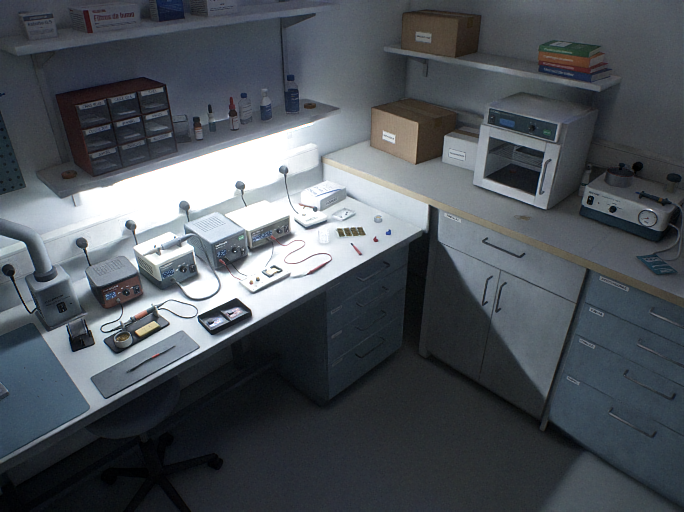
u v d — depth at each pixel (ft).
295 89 6.633
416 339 8.797
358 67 7.923
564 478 6.476
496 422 7.268
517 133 6.289
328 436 7.100
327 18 7.130
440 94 8.428
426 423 7.274
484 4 7.275
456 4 7.591
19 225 4.788
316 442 7.016
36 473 6.545
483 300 6.745
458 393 7.746
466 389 7.813
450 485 6.431
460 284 7.105
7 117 4.844
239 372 8.161
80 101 4.689
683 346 5.148
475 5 7.380
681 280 5.123
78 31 4.662
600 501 6.186
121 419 5.076
